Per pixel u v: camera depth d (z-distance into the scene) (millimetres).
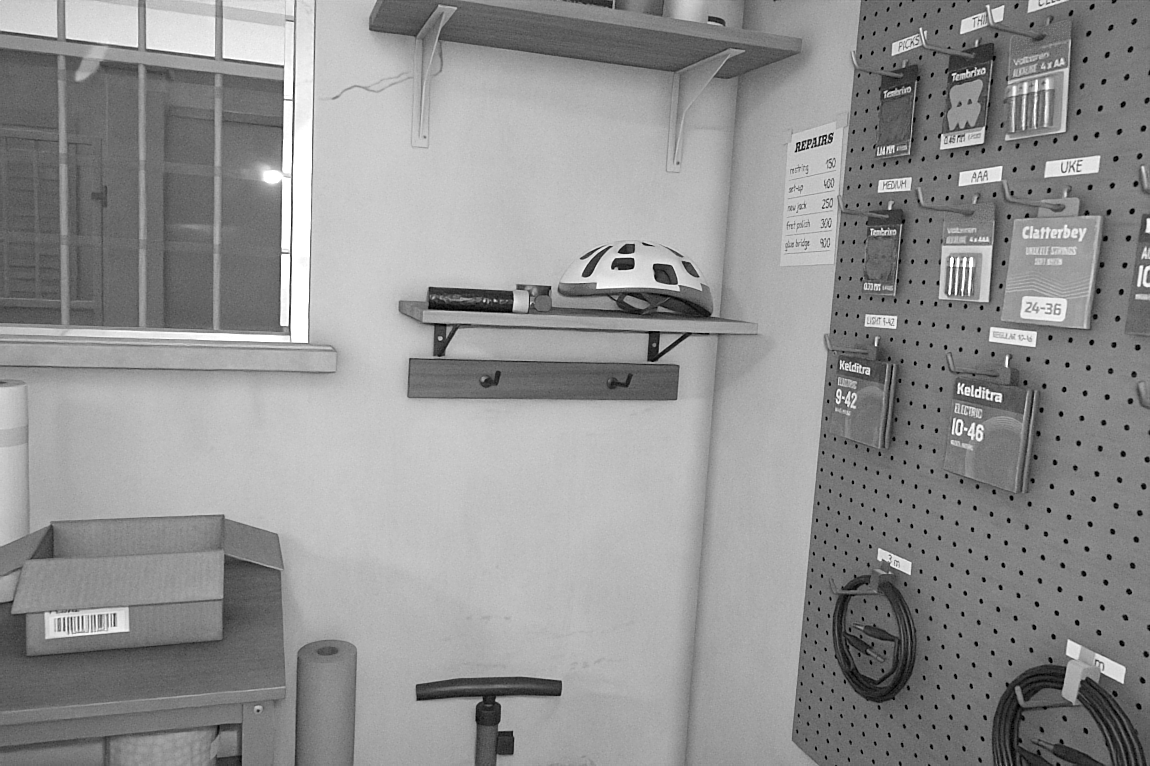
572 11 1292
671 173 1629
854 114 1280
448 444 1568
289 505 1498
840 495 1297
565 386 1604
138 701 1012
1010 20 1013
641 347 1657
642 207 1620
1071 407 929
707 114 1635
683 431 1707
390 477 1544
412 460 1552
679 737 1797
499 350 1574
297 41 1435
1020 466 962
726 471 1663
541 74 1531
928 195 1134
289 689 1540
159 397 1413
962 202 1078
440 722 1634
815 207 1404
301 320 1494
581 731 1727
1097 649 896
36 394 1359
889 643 1192
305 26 1435
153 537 1284
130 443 1409
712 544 1710
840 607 1245
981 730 1038
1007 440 976
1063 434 938
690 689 1789
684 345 1683
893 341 1193
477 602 1625
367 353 1504
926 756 1123
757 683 1549
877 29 1234
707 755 1718
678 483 1719
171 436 1426
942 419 1105
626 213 1612
